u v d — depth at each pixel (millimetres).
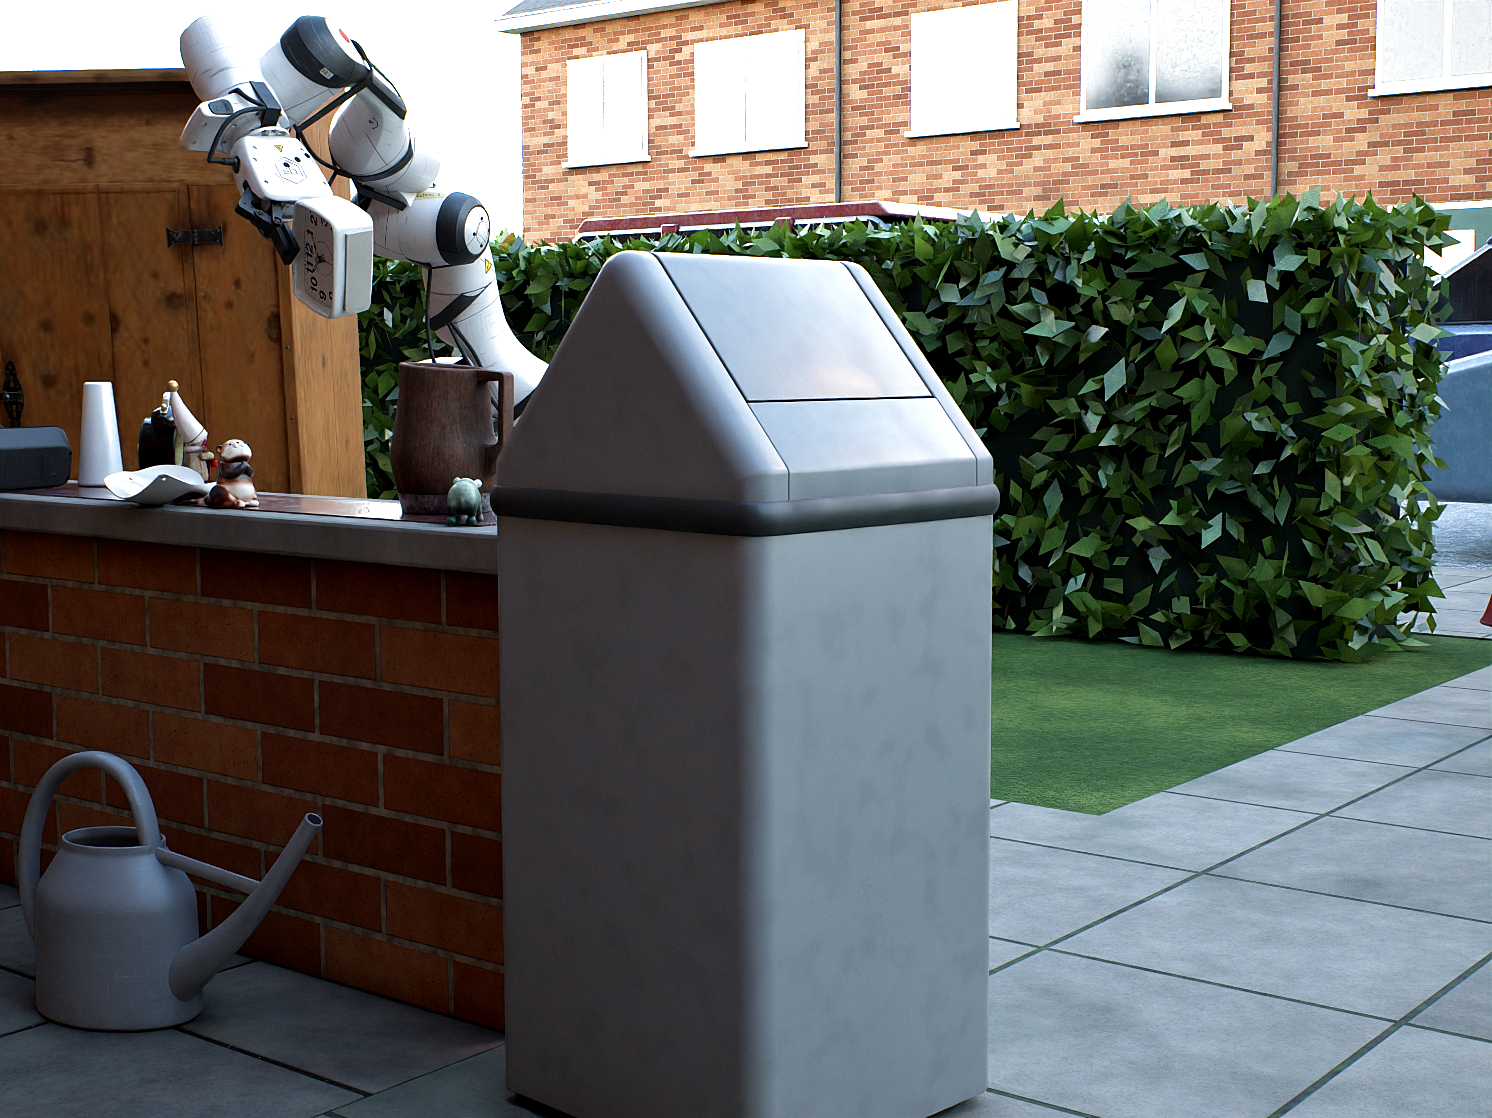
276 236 2313
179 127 3777
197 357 3859
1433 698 4292
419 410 2298
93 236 3830
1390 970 2390
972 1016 1935
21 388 3904
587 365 1804
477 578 2143
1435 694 4342
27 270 3856
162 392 3880
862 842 1797
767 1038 1724
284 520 2299
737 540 1684
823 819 1756
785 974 1733
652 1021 1807
